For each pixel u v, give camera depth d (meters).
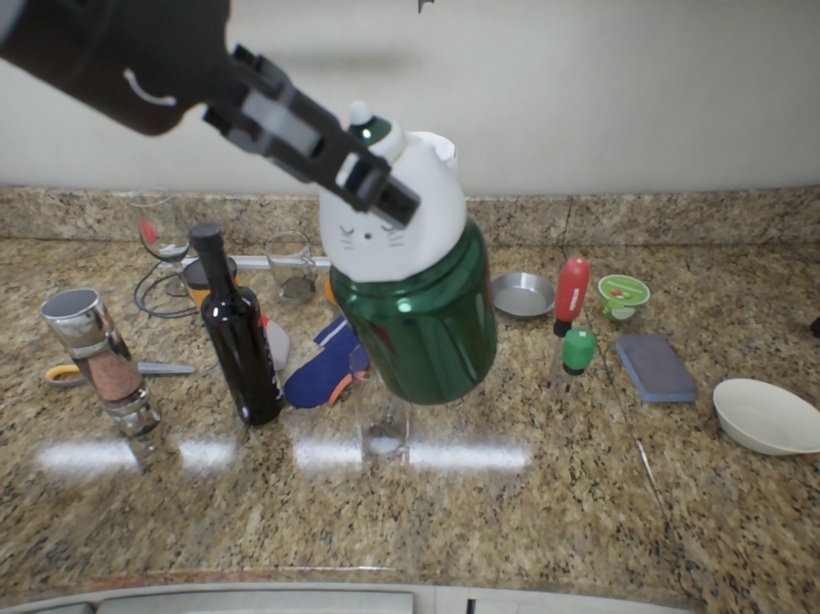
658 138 0.884
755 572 0.542
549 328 0.817
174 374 0.756
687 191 0.944
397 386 0.379
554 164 0.917
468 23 0.784
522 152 0.905
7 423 0.702
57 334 0.559
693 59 0.811
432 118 0.873
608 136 0.884
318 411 0.695
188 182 0.972
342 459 0.636
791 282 0.896
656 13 0.774
